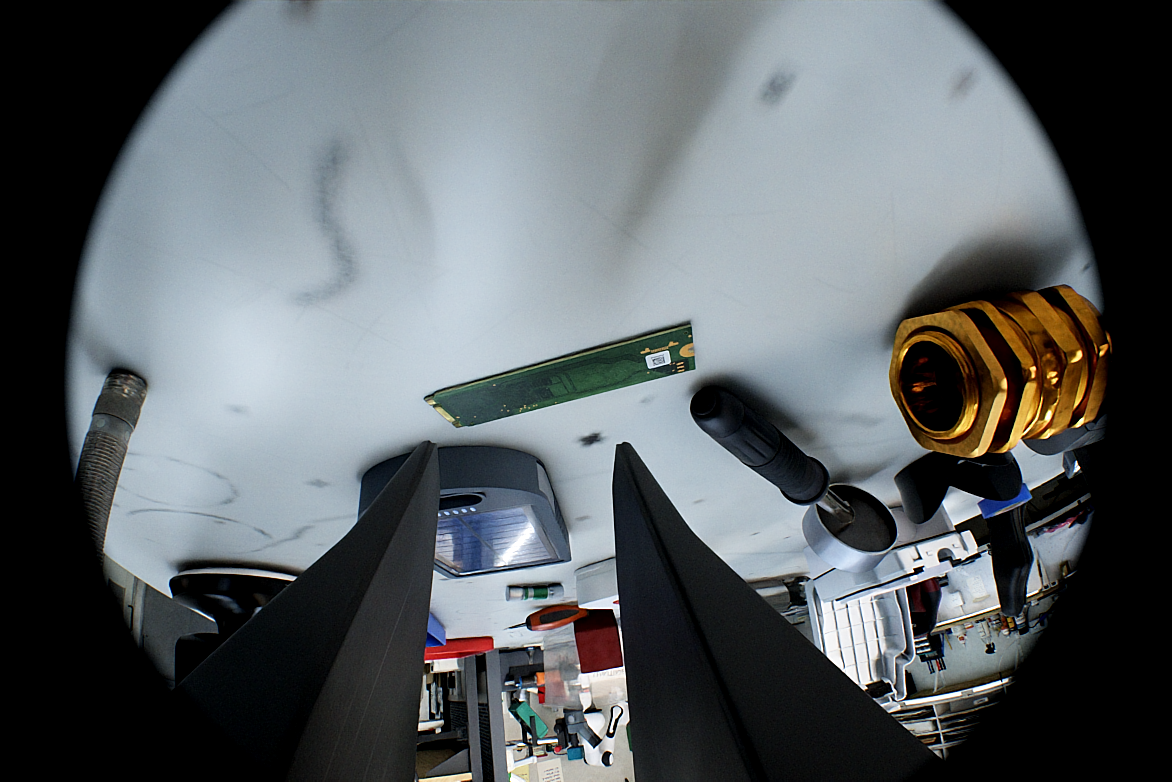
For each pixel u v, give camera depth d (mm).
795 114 77
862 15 62
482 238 90
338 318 102
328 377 119
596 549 324
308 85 61
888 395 181
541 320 113
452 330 112
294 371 115
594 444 178
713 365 142
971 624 2419
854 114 78
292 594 52
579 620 535
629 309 115
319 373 117
